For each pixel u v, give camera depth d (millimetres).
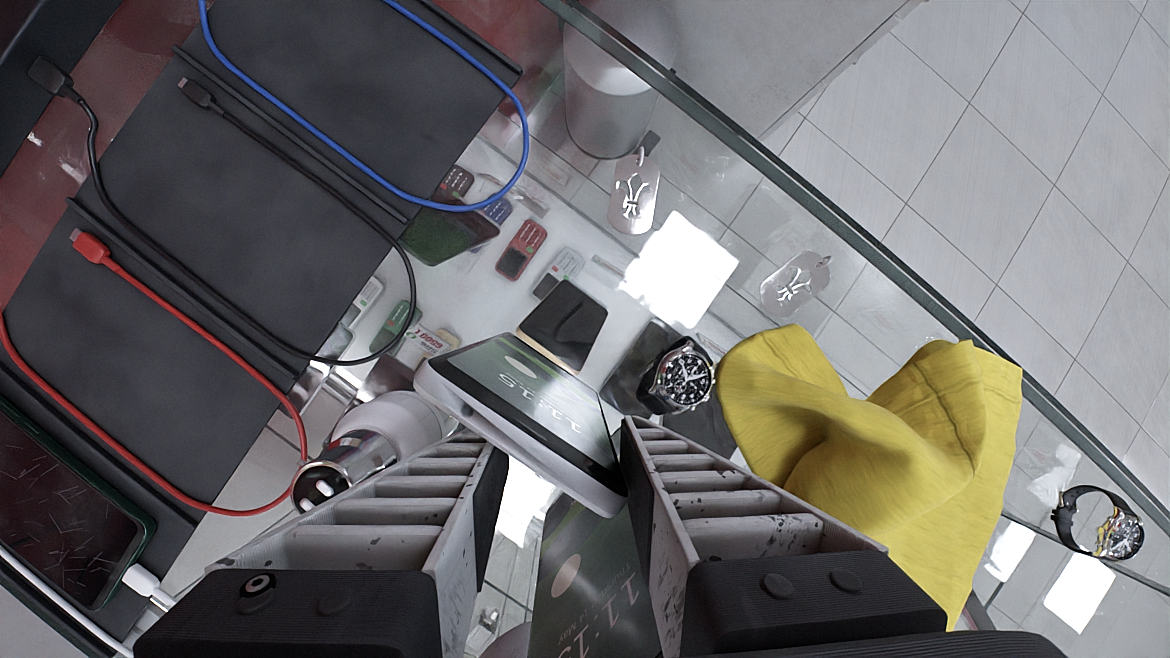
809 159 1228
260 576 54
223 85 225
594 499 103
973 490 254
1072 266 1287
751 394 227
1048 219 1280
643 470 95
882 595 54
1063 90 1280
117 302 227
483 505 89
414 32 235
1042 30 1273
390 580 56
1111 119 1293
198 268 230
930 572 255
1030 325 1279
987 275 1268
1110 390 1302
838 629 51
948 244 1258
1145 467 1317
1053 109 1278
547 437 108
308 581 55
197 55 228
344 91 233
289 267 233
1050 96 1277
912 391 232
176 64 227
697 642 56
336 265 234
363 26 233
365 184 235
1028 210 1275
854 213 1238
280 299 233
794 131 1225
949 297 1260
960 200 1259
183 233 229
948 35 1252
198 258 230
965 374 214
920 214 1251
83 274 226
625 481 120
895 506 190
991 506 256
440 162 237
